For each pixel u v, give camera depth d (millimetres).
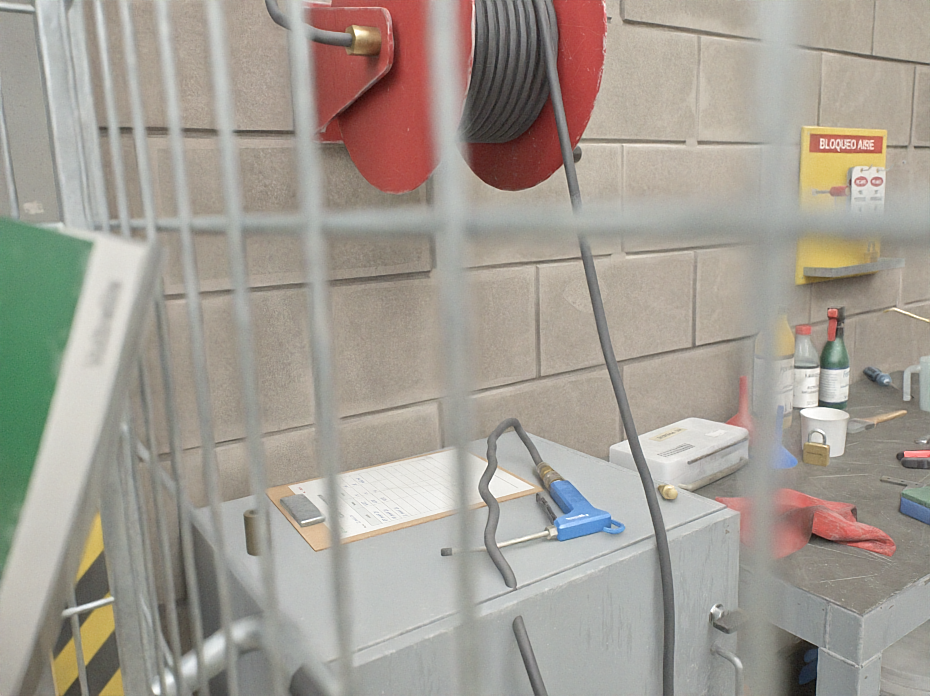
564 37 841
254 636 517
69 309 254
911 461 1244
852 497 1141
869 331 1873
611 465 1060
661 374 1458
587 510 858
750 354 75
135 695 535
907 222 65
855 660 839
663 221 88
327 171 1022
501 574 746
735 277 1543
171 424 325
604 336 812
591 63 812
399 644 648
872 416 1545
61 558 267
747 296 1574
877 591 871
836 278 1737
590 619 770
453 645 674
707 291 1499
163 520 385
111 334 259
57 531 265
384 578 761
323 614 697
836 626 853
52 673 708
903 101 1817
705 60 1409
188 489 972
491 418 1235
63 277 252
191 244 264
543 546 818
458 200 119
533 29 812
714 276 1505
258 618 526
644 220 90
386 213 147
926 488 1083
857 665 840
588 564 778
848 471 1247
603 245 1324
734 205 81
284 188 990
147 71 881
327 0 990
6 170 461
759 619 79
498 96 827
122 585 520
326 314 171
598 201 1305
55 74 458
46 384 254
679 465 1146
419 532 865
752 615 80
